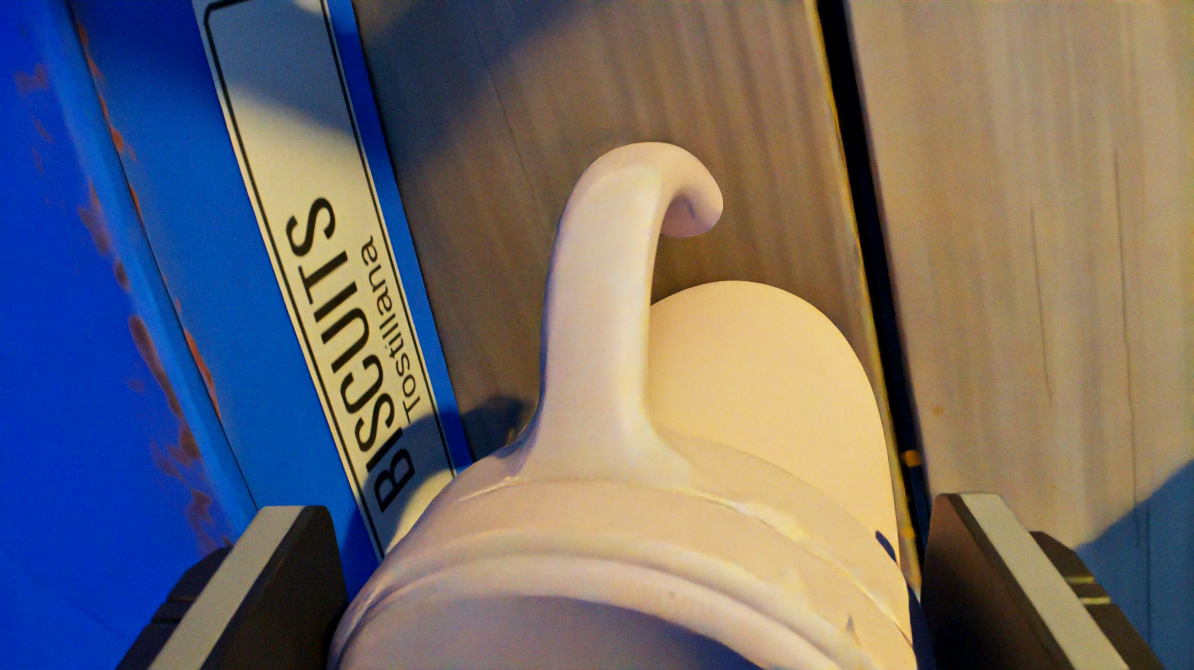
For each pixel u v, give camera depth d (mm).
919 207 166
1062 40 146
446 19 165
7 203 114
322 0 154
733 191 171
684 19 156
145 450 133
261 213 142
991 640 99
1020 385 180
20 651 173
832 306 179
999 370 179
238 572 97
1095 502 191
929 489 198
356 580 171
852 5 150
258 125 141
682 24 157
